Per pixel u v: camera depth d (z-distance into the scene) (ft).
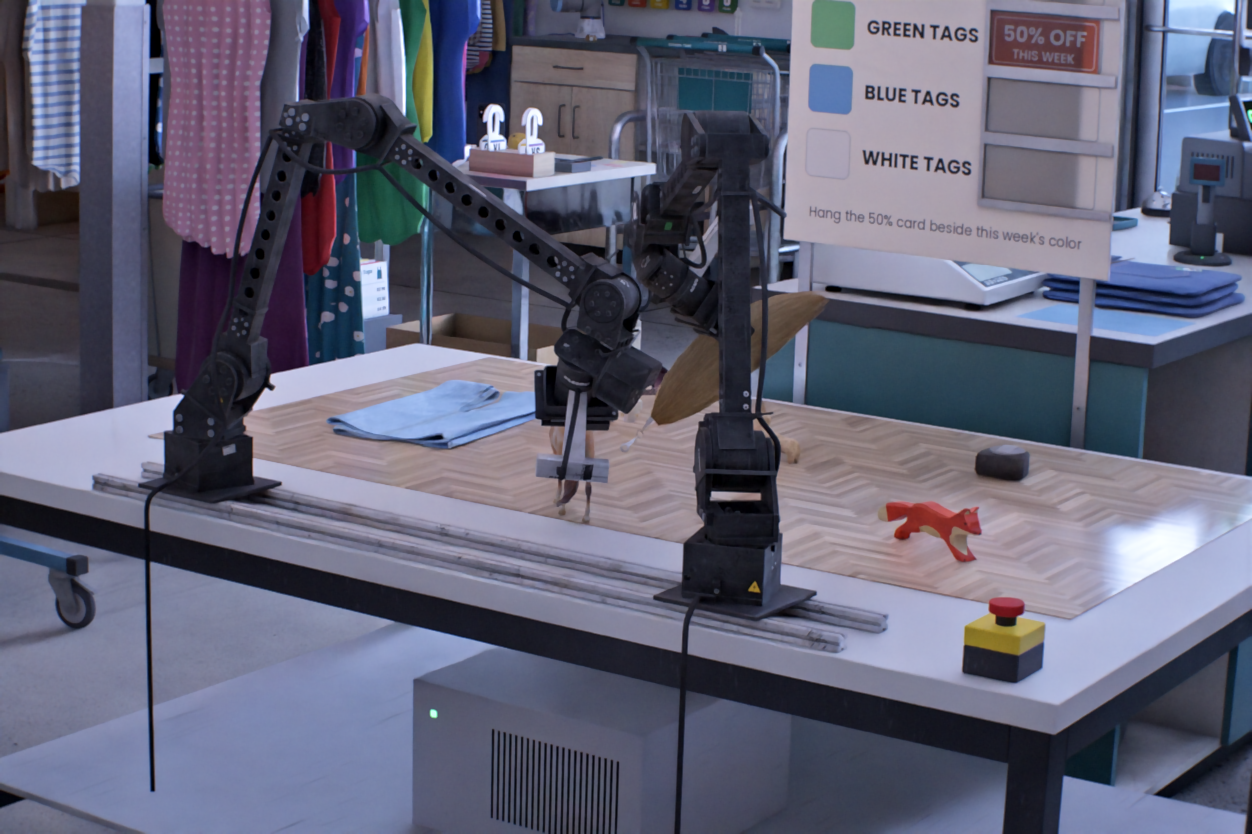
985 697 8.880
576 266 10.350
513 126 35.289
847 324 13.948
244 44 18.824
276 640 17.419
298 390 13.622
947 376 13.639
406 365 14.398
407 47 20.141
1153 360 12.911
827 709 9.298
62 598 17.422
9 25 24.294
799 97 13.853
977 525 10.506
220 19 18.986
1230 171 16.274
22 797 12.574
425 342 21.674
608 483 11.717
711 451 9.558
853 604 9.887
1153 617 9.802
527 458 12.168
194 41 19.131
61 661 16.751
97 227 23.254
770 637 9.398
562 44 34.589
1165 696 14.966
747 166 9.674
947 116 13.350
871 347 13.883
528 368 14.380
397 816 12.082
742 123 9.912
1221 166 15.599
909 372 13.770
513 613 10.012
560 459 10.323
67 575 17.367
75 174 24.754
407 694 13.910
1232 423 14.454
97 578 18.764
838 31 13.646
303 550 10.591
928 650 9.312
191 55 19.157
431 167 10.475
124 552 11.259
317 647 17.297
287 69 18.798
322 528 10.564
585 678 11.930
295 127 10.556
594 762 11.315
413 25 20.080
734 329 9.650
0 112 25.083
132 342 23.579
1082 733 9.046
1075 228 13.024
